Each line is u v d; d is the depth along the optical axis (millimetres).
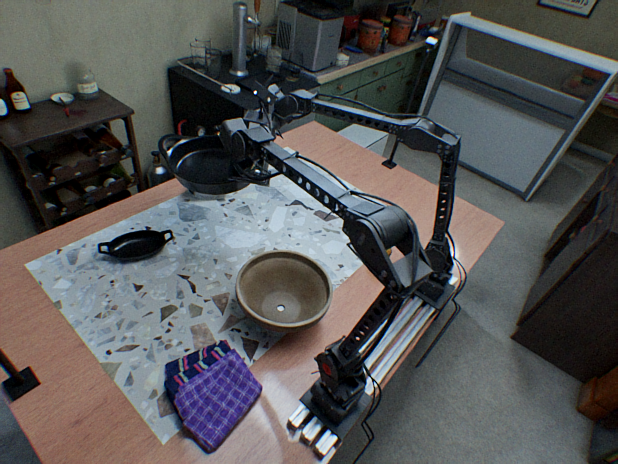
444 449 1655
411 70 3434
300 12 2158
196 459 842
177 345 1034
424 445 1656
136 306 1106
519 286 2478
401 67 3217
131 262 1223
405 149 3660
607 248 1626
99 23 1726
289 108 1139
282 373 1018
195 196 1514
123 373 958
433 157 3621
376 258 584
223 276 1234
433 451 1642
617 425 1658
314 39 2177
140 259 1237
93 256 1219
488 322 2218
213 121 2075
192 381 929
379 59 2741
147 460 827
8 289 1088
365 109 3075
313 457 878
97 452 825
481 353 2051
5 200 1797
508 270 2579
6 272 1129
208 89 1972
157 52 2025
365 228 581
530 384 1953
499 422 1780
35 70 1621
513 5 3985
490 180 3450
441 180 1040
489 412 1810
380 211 605
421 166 3460
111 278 1166
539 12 3880
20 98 1552
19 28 1504
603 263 1664
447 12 4396
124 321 1065
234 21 1991
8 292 1081
